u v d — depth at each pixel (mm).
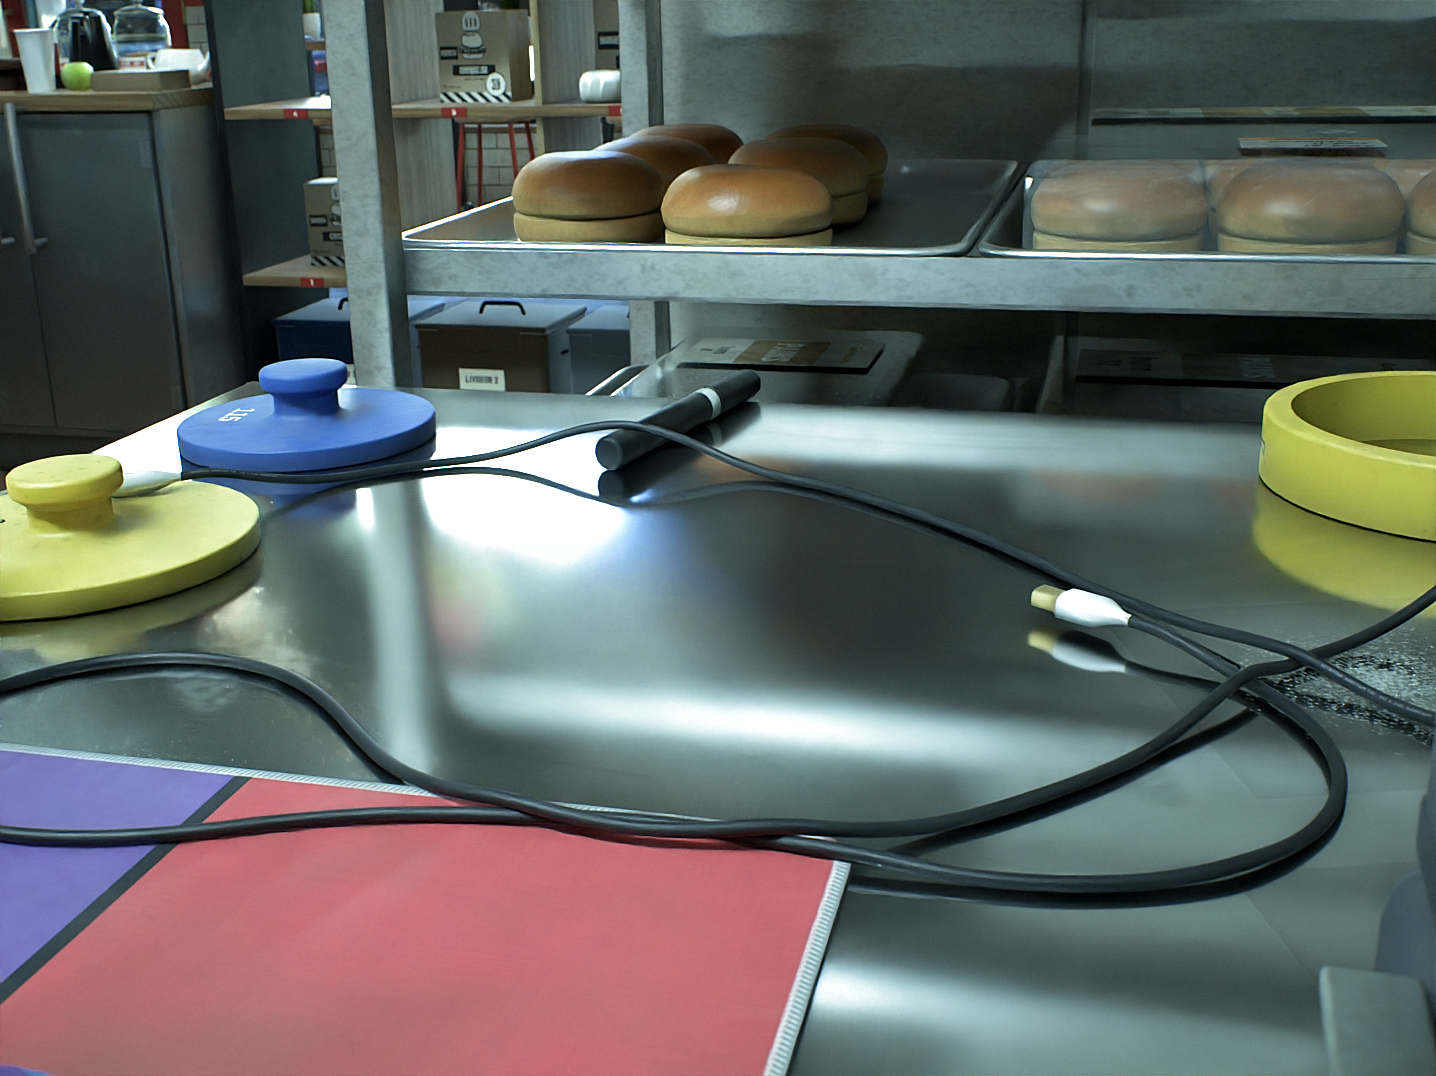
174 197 3714
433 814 362
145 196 3702
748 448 665
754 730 409
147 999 302
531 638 472
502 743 406
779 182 872
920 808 367
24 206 3724
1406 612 449
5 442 4096
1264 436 599
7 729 421
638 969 307
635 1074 277
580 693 434
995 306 794
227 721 423
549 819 359
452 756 399
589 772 389
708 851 348
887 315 1373
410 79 3862
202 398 3877
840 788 378
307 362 699
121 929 325
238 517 562
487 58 3738
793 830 345
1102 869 340
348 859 349
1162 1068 277
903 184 1230
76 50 3887
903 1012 294
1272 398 614
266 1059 283
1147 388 1078
